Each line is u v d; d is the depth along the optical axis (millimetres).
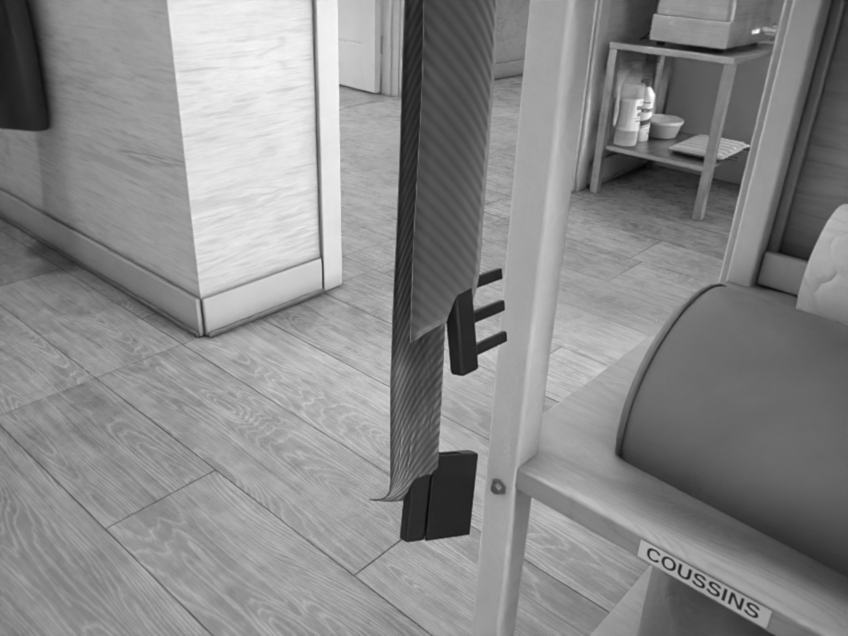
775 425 431
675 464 468
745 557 423
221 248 1604
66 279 1876
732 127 2755
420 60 338
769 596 399
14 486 1195
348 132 3296
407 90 334
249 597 1015
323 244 1810
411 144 351
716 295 502
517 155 408
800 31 649
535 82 385
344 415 1398
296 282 1785
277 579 1044
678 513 454
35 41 1739
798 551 429
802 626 385
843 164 700
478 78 315
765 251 750
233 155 1549
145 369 1516
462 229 345
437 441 448
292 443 1318
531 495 487
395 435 415
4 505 1156
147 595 1012
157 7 1365
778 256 736
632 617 845
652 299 1890
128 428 1340
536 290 430
